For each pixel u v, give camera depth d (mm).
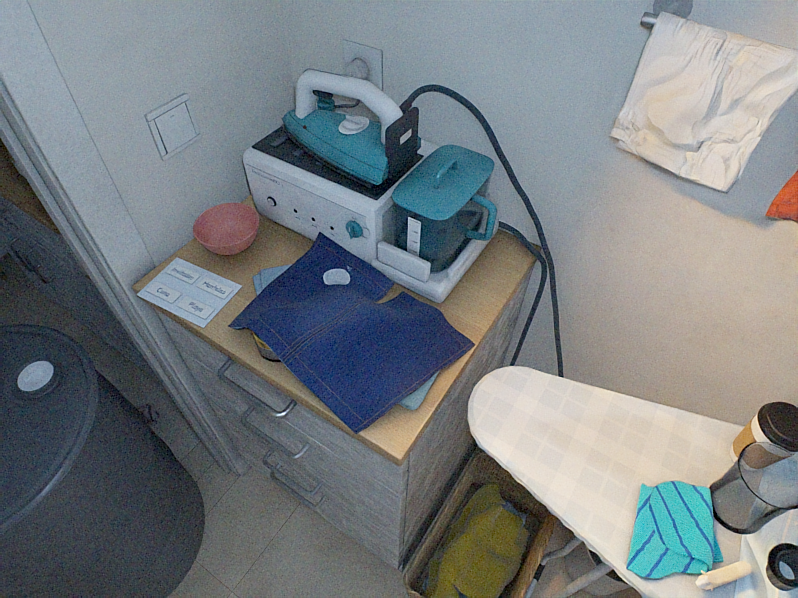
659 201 737
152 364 1053
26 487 785
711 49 502
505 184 877
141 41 696
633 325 922
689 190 700
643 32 602
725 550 582
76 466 851
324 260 871
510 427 688
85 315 1577
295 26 901
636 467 651
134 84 717
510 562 1314
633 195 755
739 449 633
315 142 799
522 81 735
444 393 722
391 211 793
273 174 830
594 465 653
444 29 748
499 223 930
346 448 807
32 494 781
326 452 890
